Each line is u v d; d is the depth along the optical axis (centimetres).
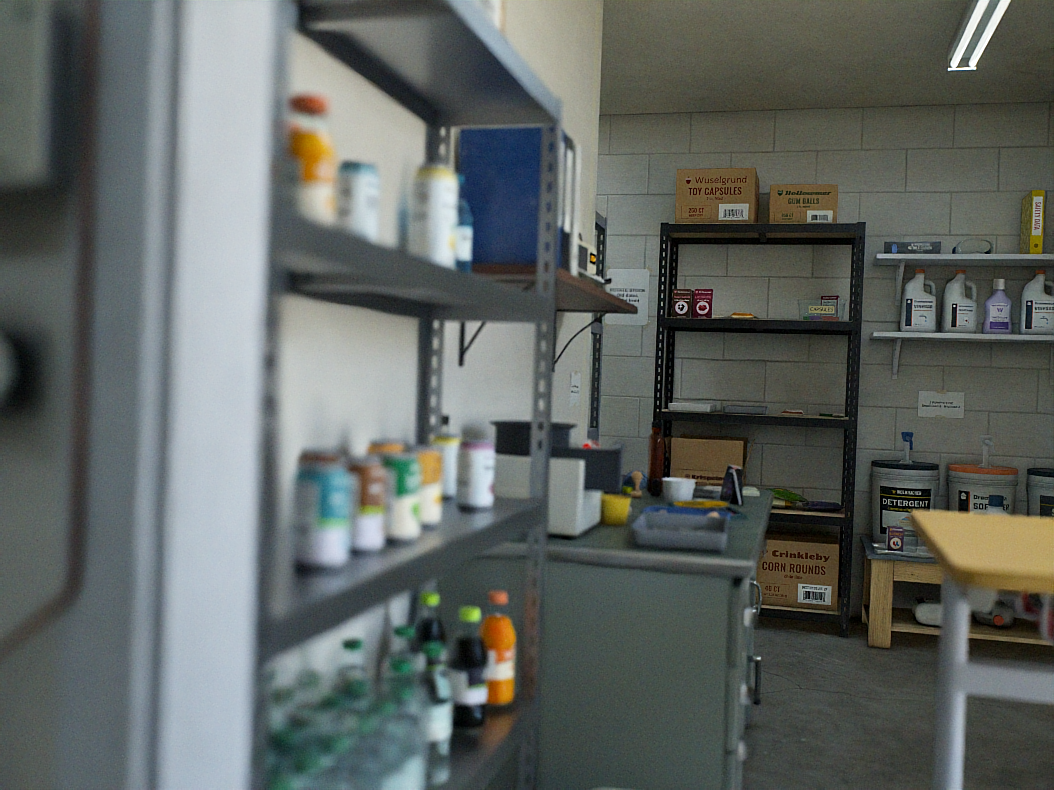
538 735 196.5
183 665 77.5
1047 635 159.1
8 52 72.3
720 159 504.5
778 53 414.4
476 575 208.6
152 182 73.6
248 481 85.6
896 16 368.8
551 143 209.1
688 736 197.9
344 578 114.3
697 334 507.7
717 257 505.1
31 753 78.3
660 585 199.1
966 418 476.5
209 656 80.9
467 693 171.3
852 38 393.6
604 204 519.3
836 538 476.6
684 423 509.5
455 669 171.8
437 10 142.2
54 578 77.7
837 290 490.8
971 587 146.4
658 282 472.2
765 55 417.5
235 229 82.1
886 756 306.4
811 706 352.1
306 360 154.7
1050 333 449.1
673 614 198.5
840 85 454.8
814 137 493.2
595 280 256.5
